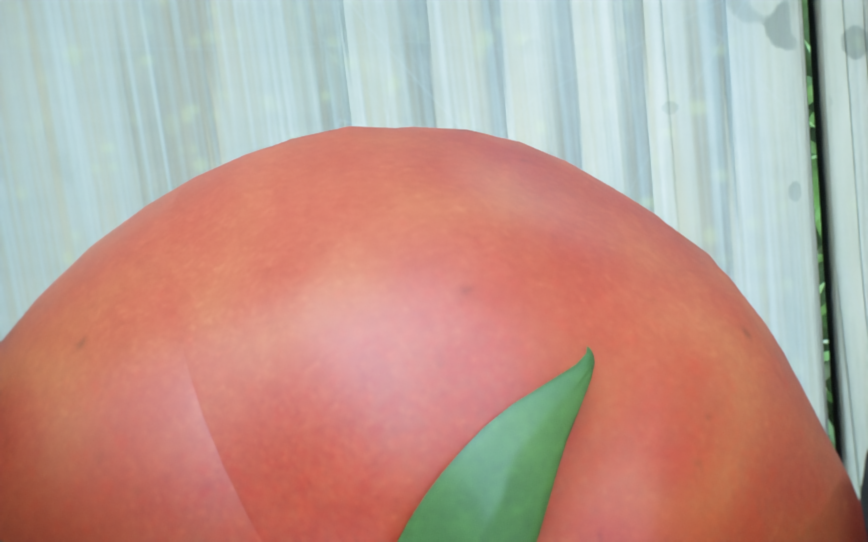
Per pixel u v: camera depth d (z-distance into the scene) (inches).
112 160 8.48
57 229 8.60
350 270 4.84
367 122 8.33
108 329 5.00
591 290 4.94
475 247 4.89
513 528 4.64
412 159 5.18
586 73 8.18
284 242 4.94
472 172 5.17
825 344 39.89
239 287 4.91
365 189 5.04
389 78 8.26
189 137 8.42
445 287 4.81
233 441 4.76
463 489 4.63
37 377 5.08
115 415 4.85
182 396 4.82
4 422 5.08
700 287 5.20
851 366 8.48
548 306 4.85
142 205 8.53
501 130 8.28
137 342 4.92
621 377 4.85
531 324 4.80
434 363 4.72
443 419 4.70
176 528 4.76
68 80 8.39
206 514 4.75
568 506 4.77
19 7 8.31
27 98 8.43
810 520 5.10
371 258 4.86
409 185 5.05
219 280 4.96
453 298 4.79
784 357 5.36
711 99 8.16
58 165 8.51
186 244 5.11
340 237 4.92
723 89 8.14
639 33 8.11
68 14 8.30
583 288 4.93
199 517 4.75
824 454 5.22
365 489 4.68
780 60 8.09
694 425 4.88
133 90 8.38
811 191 8.34
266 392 4.76
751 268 8.37
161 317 4.95
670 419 4.86
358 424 4.68
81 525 4.83
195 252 5.07
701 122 8.20
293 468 4.72
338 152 5.24
